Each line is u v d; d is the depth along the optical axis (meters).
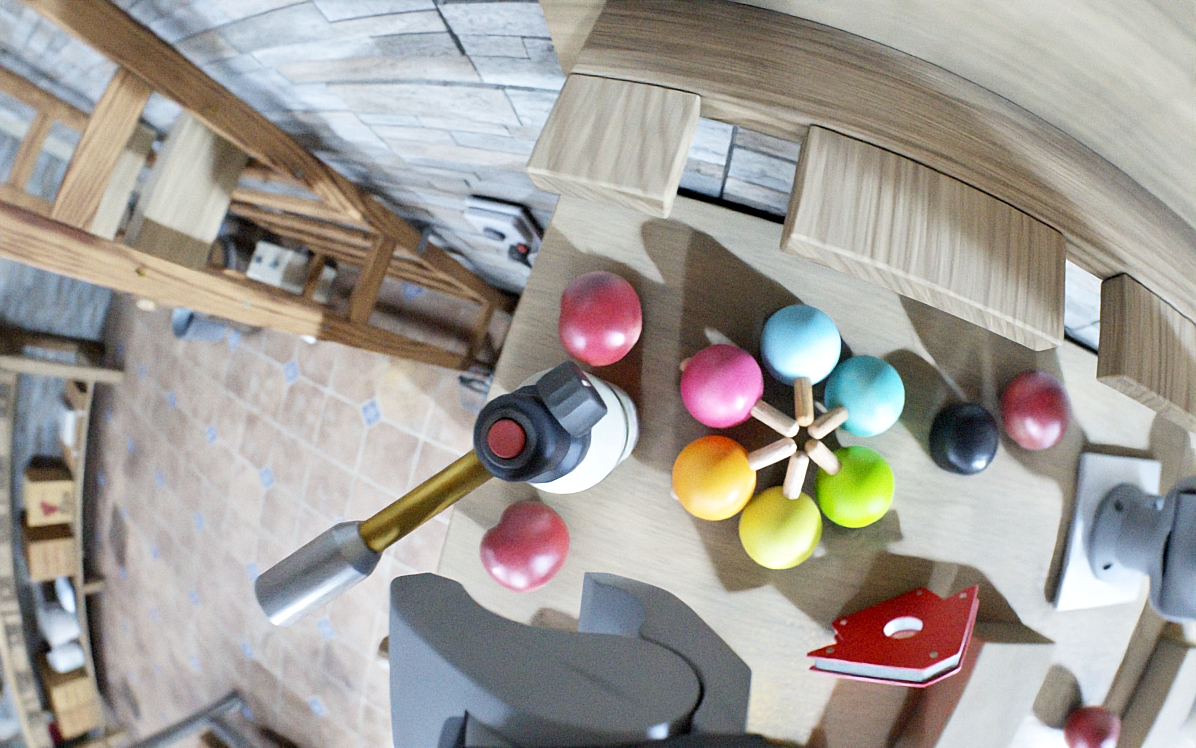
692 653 0.096
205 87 0.287
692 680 0.083
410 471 1.278
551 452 0.143
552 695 0.073
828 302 0.326
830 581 0.296
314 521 1.306
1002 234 0.108
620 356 0.304
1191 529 0.141
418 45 0.254
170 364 1.540
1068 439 0.274
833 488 0.263
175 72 0.247
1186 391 0.085
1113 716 0.172
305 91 0.352
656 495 0.325
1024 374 0.259
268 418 1.391
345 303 1.397
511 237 0.585
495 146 0.395
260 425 1.394
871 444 0.307
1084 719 0.192
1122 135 0.089
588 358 0.299
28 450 1.231
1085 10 0.062
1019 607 0.260
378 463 1.297
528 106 0.311
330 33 0.249
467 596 0.118
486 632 0.096
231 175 0.434
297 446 1.354
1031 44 0.087
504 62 0.263
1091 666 0.226
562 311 0.296
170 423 1.495
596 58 0.136
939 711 0.230
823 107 0.123
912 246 0.113
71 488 1.359
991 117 0.113
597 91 0.134
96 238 0.230
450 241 0.864
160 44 0.218
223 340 1.485
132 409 1.571
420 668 0.087
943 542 0.285
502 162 0.426
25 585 1.086
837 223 0.117
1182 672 0.151
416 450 1.284
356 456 1.312
